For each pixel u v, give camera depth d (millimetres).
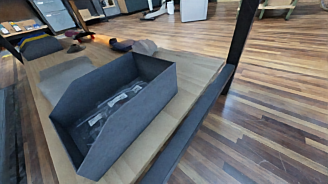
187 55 593
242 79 735
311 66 750
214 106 600
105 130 198
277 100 581
